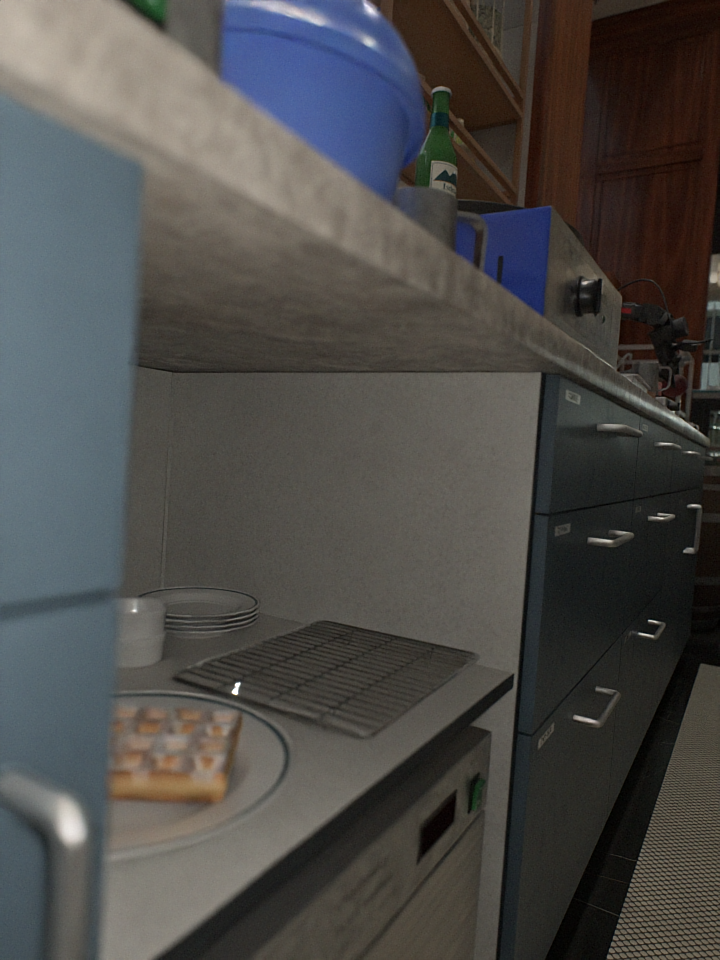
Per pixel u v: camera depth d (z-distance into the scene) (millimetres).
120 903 366
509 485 812
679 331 2186
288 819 459
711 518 3357
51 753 242
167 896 374
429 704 687
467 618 840
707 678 2649
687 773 1803
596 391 971
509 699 811
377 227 386
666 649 2115
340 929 496
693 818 1571
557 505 827
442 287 467
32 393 225
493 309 554
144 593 921
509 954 821
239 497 1035
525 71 2703
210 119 268
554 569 839
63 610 242
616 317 1124
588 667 1071
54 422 233
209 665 708
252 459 1022
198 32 338
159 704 594
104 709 261
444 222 656
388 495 899
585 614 1020
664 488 1745
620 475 1183
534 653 806
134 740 487
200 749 482
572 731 1005
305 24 399
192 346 785
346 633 869
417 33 2215
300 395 975
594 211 5059
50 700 240
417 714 659
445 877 676
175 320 617
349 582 931
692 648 3106
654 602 1752
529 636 809
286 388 989
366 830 551
